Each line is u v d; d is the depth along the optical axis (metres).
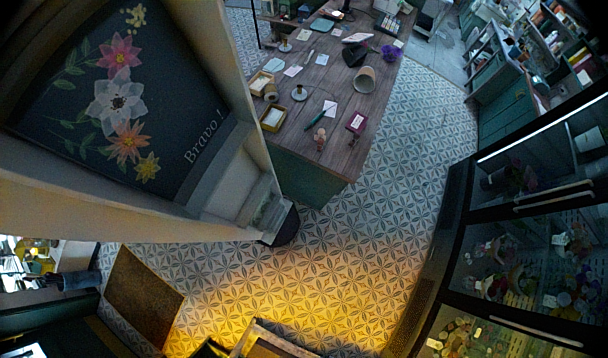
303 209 1.580
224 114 0.182
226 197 0.318
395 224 1.560
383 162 1.691
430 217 1.577
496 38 1.337
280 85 0.776
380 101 0.768
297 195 1.418
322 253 1.500
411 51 2.134
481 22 1.849
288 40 0.861
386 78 0.807
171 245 1.484
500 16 1.536
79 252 1.186
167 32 0.088
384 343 1.315
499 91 1.470
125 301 1.329
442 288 1.077
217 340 1.305
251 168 0.355
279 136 0.714
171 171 0.151
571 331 0.222
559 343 0.243
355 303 1.406
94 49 0.056
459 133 1.813
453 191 1.451
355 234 1.538
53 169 0.051
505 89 1.355
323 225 1.552
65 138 0.062
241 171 0.328
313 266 1.475
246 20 2.231
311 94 0.767
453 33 2.428
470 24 2.016
